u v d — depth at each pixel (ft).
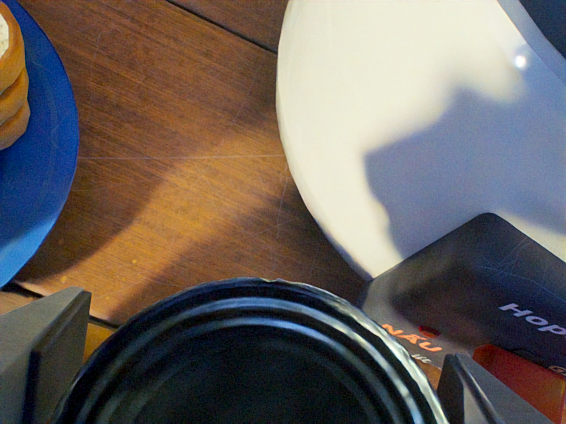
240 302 0.467
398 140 0.593
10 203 0.808
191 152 0.935
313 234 0.942
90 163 0.893
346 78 0.633
